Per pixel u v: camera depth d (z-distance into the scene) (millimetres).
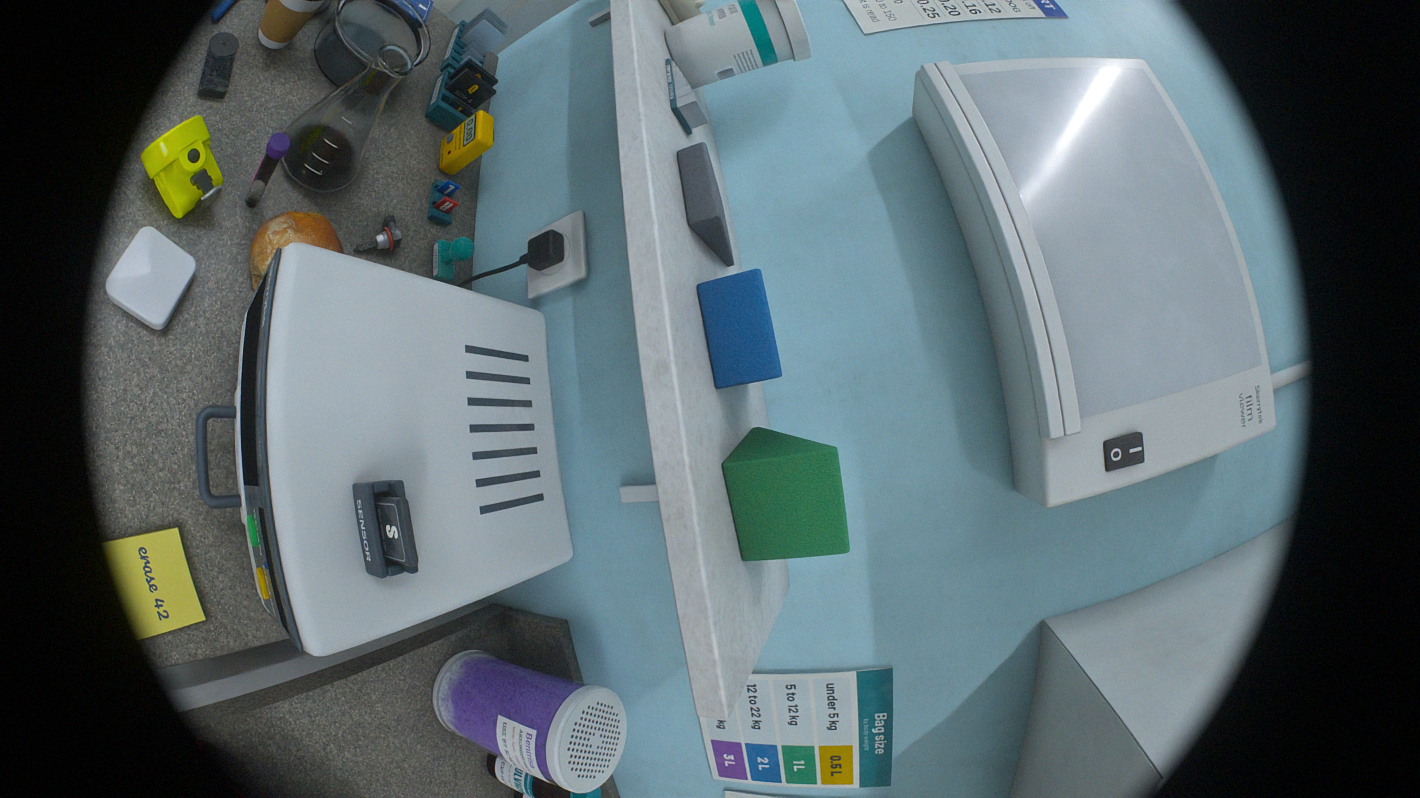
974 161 215
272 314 142
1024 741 211
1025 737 212
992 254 233
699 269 238
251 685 158
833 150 333
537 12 1177
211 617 136
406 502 165
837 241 329
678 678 356
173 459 141
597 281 420
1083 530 229
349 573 156
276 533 128
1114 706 109
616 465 396
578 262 406
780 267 347
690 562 170
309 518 143
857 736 278
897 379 305
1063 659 183
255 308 160
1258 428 116
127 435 105
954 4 277
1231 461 160
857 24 325
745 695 323
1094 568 220
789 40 263
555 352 435
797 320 339
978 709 242
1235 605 98
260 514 135
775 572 282
